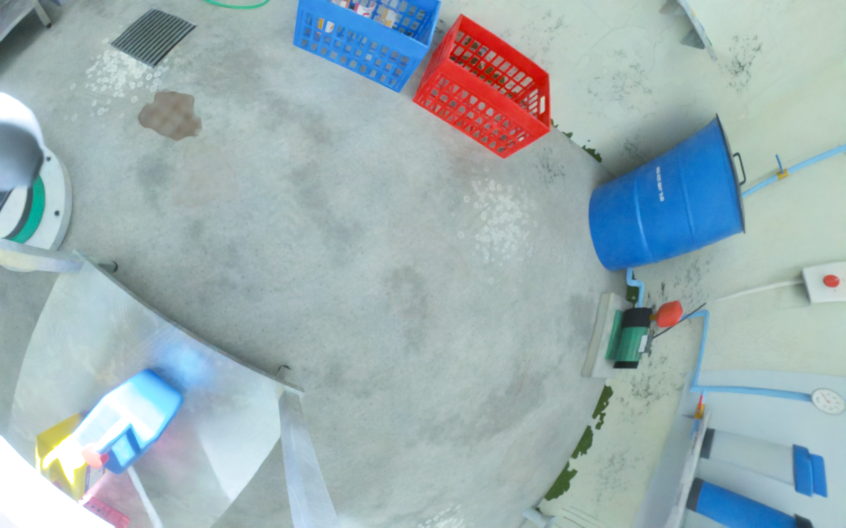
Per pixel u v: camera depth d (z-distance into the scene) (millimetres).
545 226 1007
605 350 695
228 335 695
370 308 790
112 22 1098
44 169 734
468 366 733
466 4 1044
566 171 1162
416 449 583
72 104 899
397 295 818
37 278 620
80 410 357
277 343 708
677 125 727
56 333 438
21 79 894
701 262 452
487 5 996
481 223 968
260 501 433
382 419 634
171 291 718
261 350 692
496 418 638
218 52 1103
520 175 1094
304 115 1038
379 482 511
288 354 698
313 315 759
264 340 706
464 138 1120
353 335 748
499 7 975
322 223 883
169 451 372
